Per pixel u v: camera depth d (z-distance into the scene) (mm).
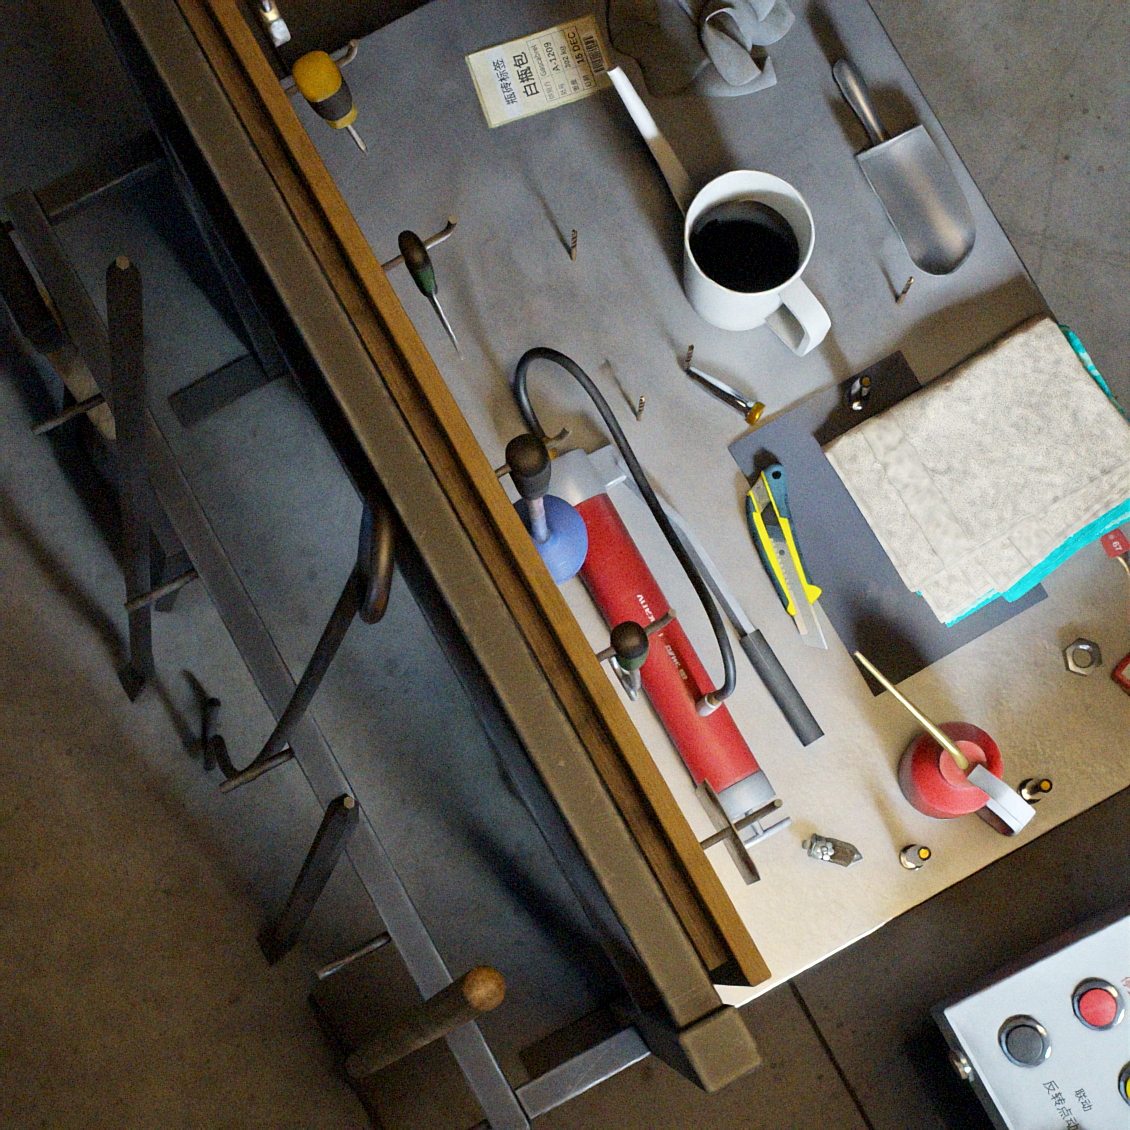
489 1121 2223
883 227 2409
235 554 3210
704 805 1828
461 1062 2230
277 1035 3118
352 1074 2893
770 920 2309
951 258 2402
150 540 3119
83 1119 3102
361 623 3197
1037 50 3314
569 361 2273
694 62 2417
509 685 1578
